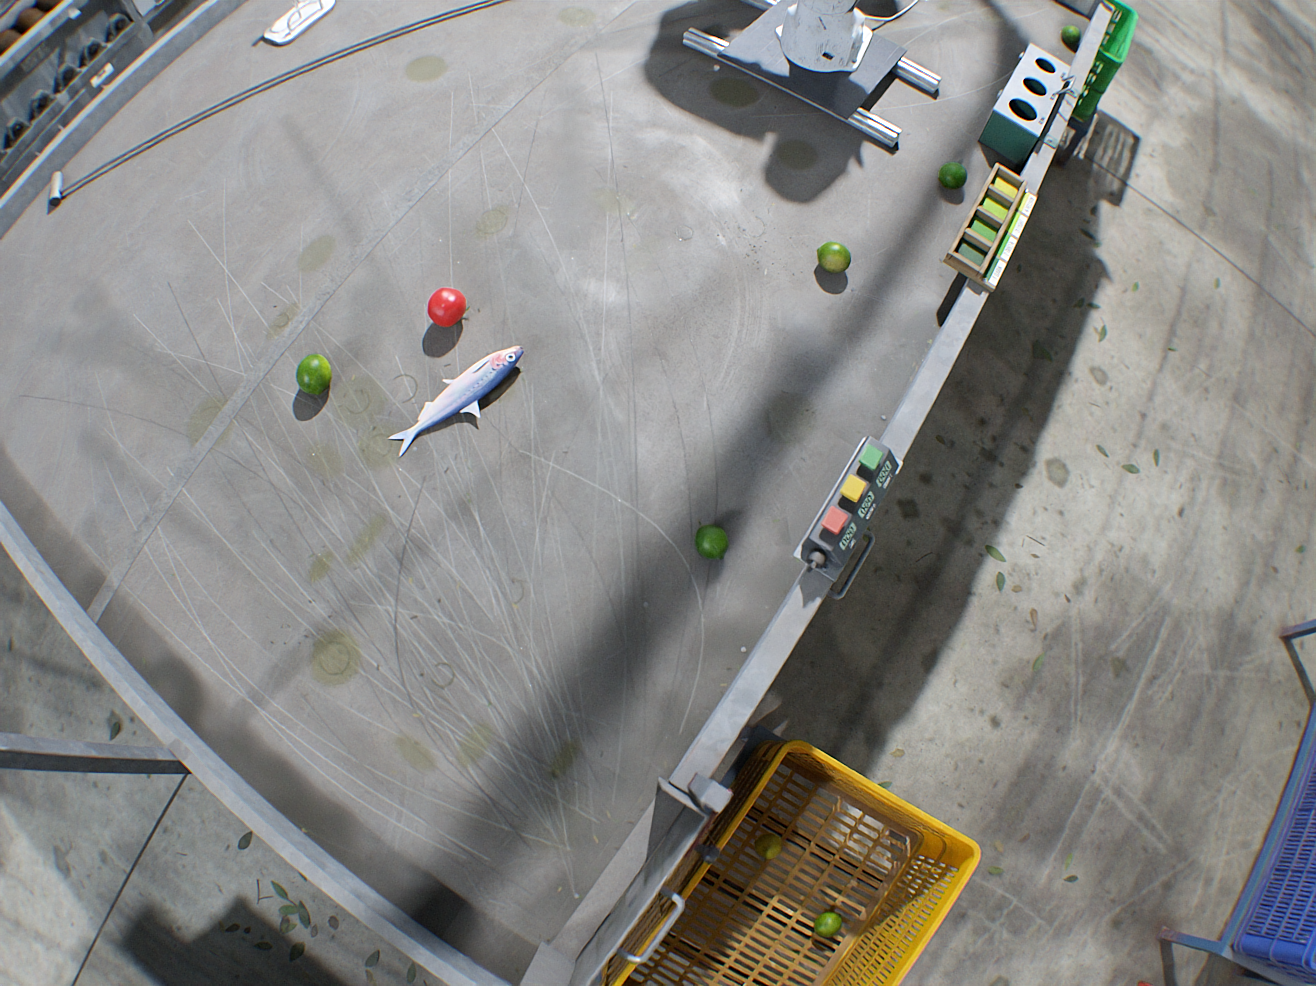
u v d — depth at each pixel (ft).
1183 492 6.380
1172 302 7.056
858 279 4.228
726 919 4.618
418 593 3.633
